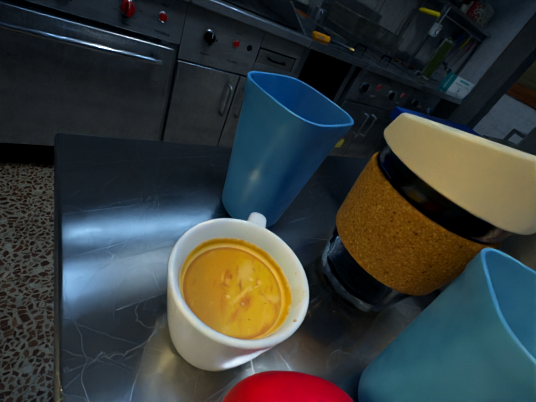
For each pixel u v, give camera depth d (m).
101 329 0.133
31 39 0.935
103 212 0.180
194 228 0.133
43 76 1.017
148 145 0.247
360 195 0.173
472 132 0.328
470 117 0.423
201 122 1.461
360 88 1.806
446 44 2.314
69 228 0.163
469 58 2.829
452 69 3.018
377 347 0.188
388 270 0.164
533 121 2.508
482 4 2.537
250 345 0.104
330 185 0.326
